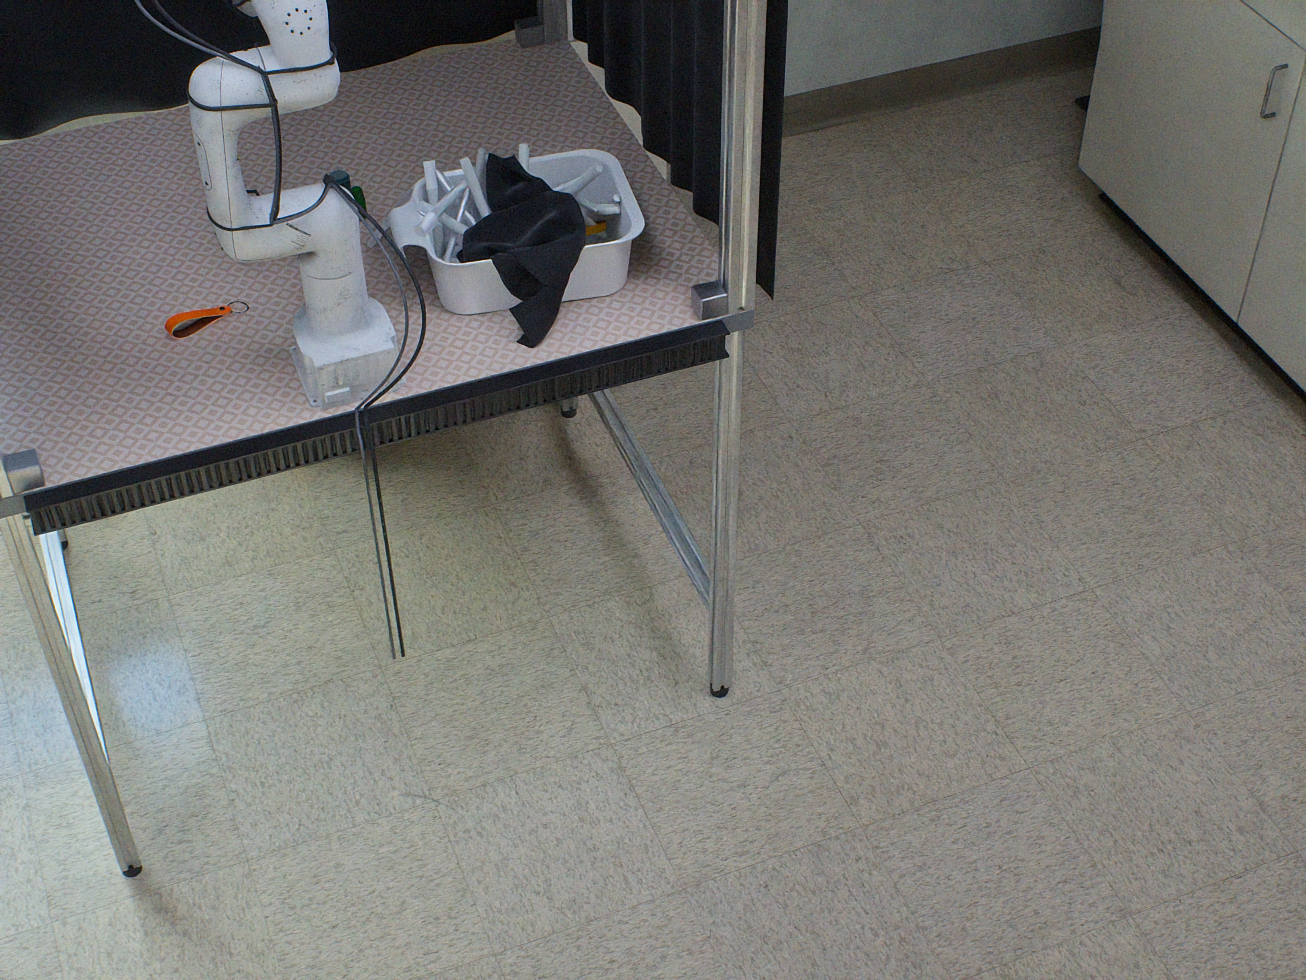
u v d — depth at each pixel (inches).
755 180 94.65
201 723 121.67
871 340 149.77
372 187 109.09
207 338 99.05
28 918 110.85
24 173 110.52
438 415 95.56
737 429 106.76
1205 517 134.89
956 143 170.31
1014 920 110.38
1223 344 149.17
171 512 136.00
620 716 121.90
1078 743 119.98
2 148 112.50
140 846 114.63
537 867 113.38
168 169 110.66
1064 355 148.27
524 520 135.16
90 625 127.98
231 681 124.26
